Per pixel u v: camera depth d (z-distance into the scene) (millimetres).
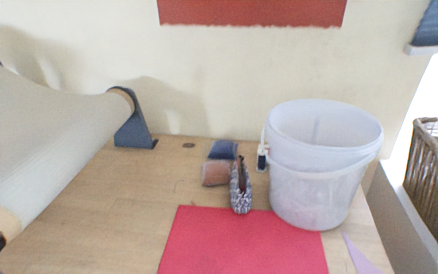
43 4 713
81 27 727
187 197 626
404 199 654
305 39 656
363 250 509
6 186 398
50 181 442
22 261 507
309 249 508
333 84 701
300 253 501
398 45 633
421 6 592
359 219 568
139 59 748
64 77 816
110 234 547
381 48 641
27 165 433
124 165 727
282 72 705
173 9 559
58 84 832
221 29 673
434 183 551
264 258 494
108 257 505
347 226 554
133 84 792
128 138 777
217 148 726
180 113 818
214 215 577
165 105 811
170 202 615
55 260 504
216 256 499
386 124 736
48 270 489
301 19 533
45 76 824
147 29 702
